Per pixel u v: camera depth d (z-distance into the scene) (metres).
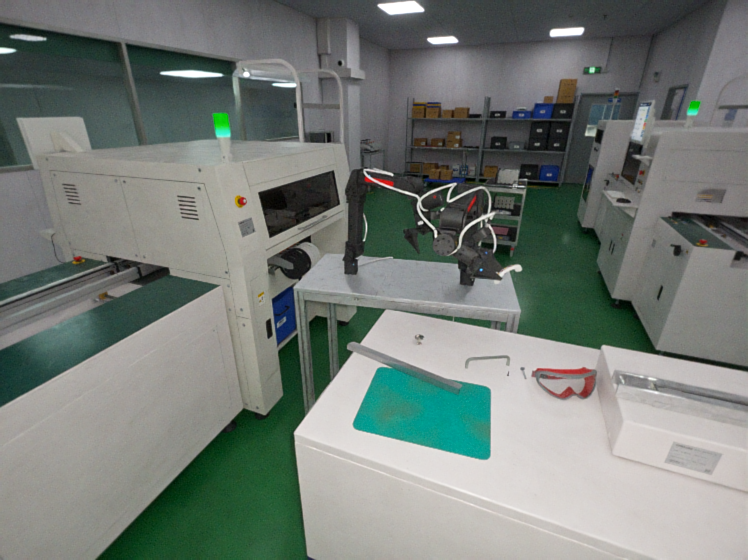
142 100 5.764
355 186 1.449
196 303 1.718
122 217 1.961
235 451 2.025
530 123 9.364
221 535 1.624
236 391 2.088
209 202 1.696
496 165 10.024
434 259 4.651
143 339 1.488
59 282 1.882
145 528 1.651
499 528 0.745
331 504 0.932
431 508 0.799
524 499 0.729
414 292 1.478
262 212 1.891
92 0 3.322
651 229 3.132
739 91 5.257
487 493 0.740
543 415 0.930
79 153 2.099
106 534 1.466
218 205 1.683
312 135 6.783
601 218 5.104
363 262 1.772
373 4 5.697
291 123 8.988
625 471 0.786
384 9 5.977
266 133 8.592
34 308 1.636
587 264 4.499
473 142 10.024
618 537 0.664
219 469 1.923
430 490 0.780
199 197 1.707
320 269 1.694
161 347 1.574
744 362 2.523
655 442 0.764
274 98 8.668
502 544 0.759
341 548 0.991
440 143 10.051
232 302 1.889
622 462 0.806
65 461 1.278
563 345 1.209
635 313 3.408
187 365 1.724
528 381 1.047
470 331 1.286
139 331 1.467
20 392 1.144
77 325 1.502
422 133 10.430
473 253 1.075
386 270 1.683
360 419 0.915
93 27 3.361
